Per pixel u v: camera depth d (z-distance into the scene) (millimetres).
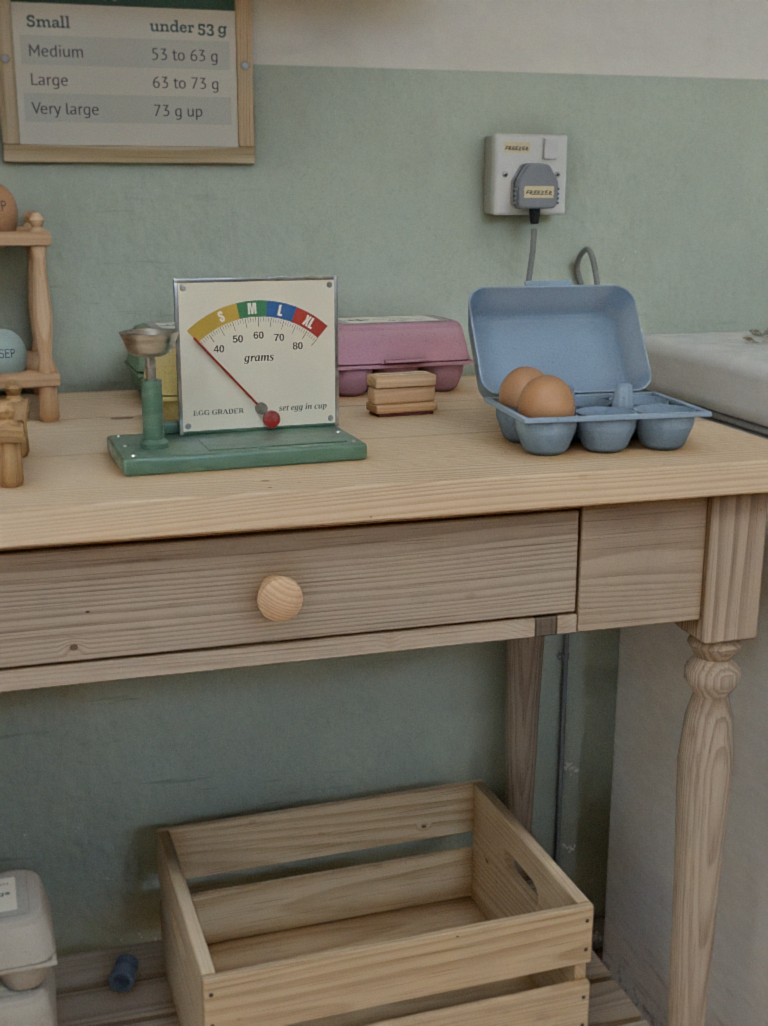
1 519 819
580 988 1206
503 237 1404
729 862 1258
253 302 987
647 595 1013
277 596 886
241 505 863
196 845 1339
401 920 1423
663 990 1417
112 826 1446
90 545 878
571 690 1577
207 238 1312
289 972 1097
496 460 968
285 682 1463
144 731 1428
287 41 1287
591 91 1391
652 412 1033
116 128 1253
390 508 895
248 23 1260
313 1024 1245
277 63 1289
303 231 1339
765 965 1207
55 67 1223
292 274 1347
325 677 1476
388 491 891
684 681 1321
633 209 1440
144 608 896
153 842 1465
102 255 1286
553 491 929
